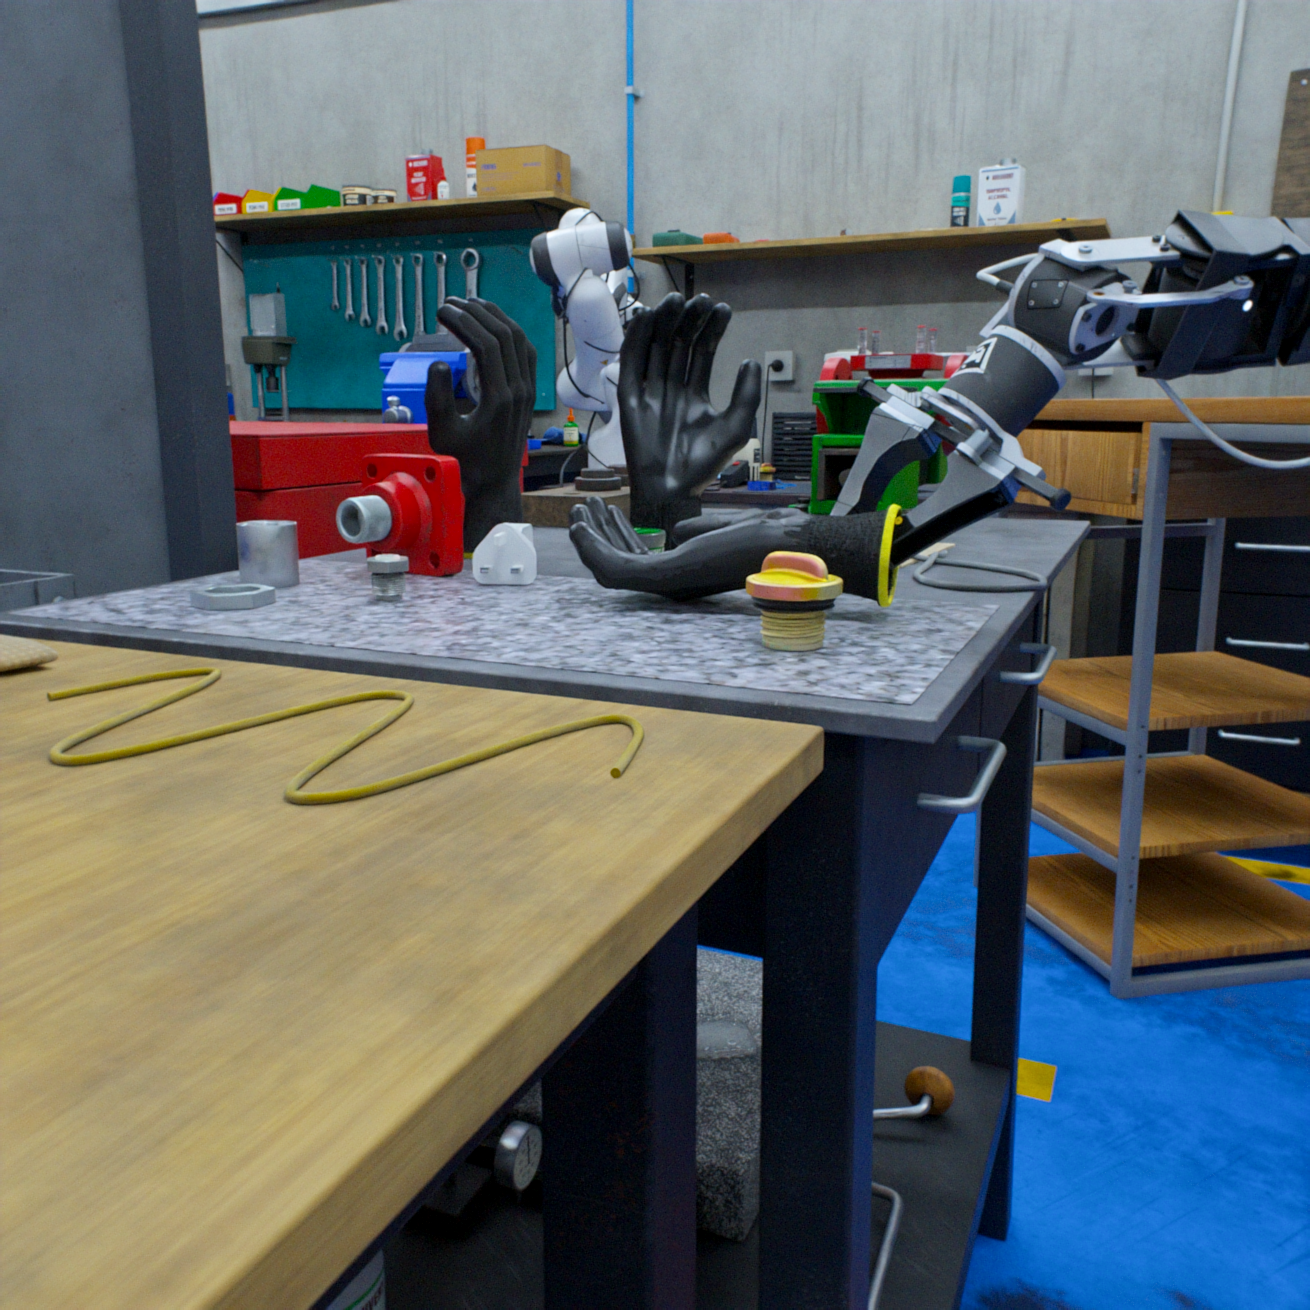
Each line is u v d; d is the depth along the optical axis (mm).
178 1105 231
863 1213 636
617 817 386
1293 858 2602
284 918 312
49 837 372
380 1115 227
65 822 385
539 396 3894
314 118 4115
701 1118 1168
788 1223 623
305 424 1565
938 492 729
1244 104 3001
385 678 581
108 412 1004
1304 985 2046
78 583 1053
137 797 408
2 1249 195
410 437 1317
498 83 3812
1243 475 1891
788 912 593
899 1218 1102
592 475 1351
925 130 3309
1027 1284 1359
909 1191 1171
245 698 543
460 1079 245
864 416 1291
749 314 3598
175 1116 227
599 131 3699
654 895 334
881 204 3389
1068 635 2723
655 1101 457
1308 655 2482
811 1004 597
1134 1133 1632
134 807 398
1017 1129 1636
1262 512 1911
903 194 3360
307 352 4245
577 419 3895
